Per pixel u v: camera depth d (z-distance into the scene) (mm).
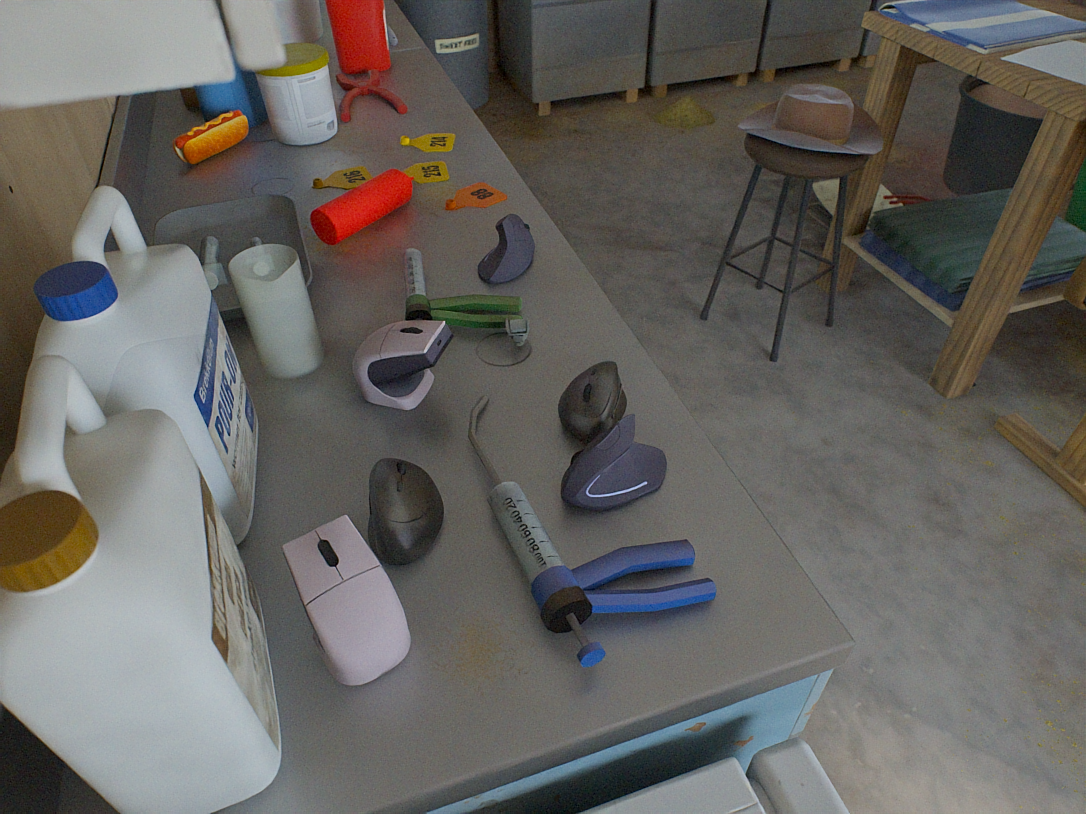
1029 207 1741
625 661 586
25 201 772
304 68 1247
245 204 1125
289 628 614
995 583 1672
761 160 1967
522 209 1143
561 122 3686
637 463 716
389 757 535
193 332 595
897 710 1462
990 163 2845
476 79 3751
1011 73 1655
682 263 2695
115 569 369
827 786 575
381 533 645
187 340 575
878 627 1597
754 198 3054
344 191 1200
